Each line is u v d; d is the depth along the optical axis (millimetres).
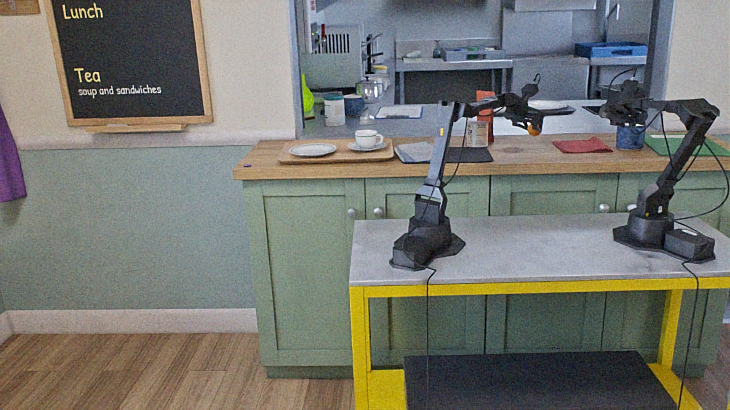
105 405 2363
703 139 1639
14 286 2837
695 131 1610
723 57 2368
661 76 2427
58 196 2680
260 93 2492
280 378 2493
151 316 2840
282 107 2507
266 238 2224
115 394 2427
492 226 1999
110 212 2694
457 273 1671
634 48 5000
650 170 2049
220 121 2538
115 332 2877
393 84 4023
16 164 2616
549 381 2004
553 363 2100
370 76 4042
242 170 2112
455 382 2016
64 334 2886
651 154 2120
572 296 2256
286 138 2532
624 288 1650
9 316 2875
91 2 2390
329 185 2148
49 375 2568
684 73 2394
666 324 2186
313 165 2129
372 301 2290
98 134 2571
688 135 1636
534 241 1867
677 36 2350
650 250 1766
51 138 2582
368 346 2218
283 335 2364
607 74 5130
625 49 5005
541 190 2120
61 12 2408
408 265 1700
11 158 2602
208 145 2566
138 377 2533
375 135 2269
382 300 2286
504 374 2049
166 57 2447
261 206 2184
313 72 3711
